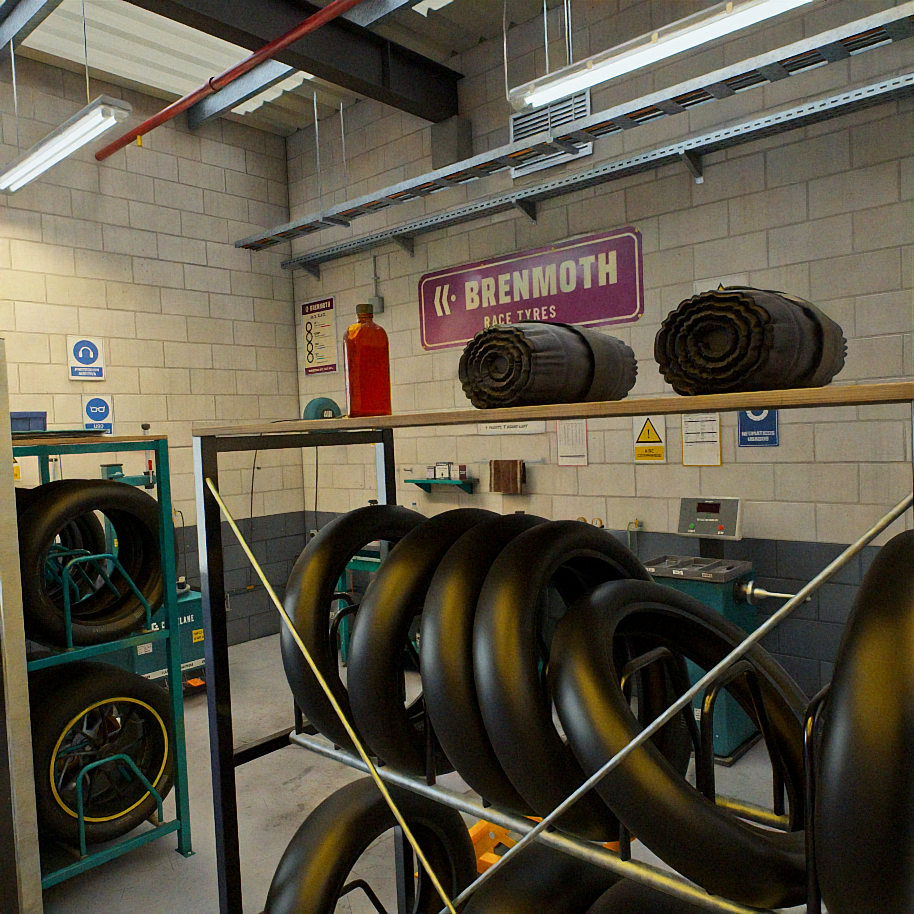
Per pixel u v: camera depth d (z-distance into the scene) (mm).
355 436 2068
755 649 1512
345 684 5024
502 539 1504
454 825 2059
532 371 1321
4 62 4888
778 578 3972
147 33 4762
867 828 894
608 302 4520
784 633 3965
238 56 5128
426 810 1994
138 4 3603
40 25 4662
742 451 4055
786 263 3851
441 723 1352
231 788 1773
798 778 1439
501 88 4965
